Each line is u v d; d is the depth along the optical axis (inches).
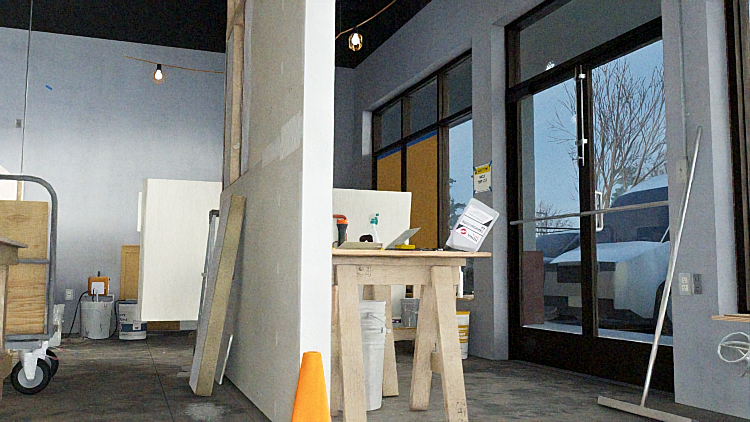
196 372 143.98
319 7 104.51
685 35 138.51
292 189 107.21
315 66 103.45
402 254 109.80
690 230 135.40
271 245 120.79
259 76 138.61
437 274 120.02
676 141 139.77
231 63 183.58
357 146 334.26
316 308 100.27
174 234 226.18
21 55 289.28
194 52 315.72
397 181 301.67
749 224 130.39
